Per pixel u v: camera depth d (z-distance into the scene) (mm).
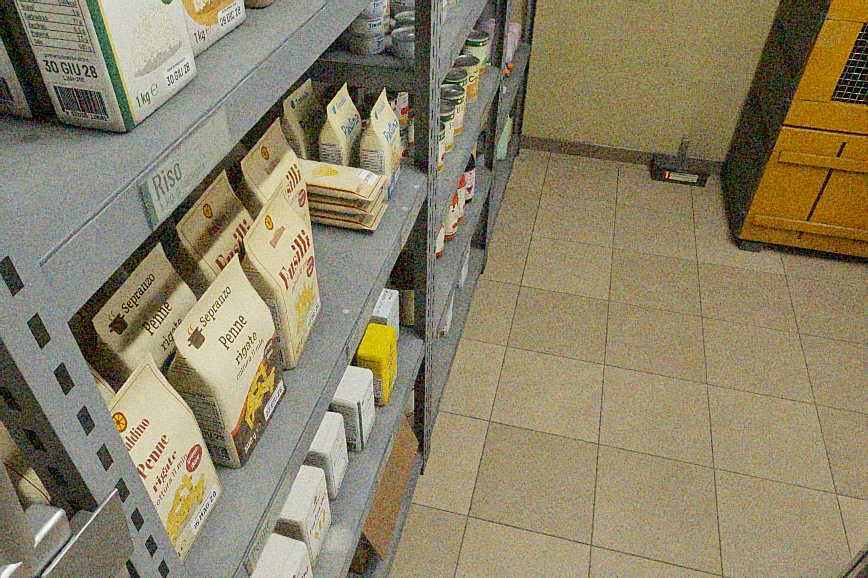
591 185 3096
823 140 2362
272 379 812
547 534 1795
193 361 667
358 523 1217
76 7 397
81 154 433
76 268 376
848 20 2112
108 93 433
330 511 1232
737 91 2921
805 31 2285
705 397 2156
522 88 3096
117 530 414
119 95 436
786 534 1802
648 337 2357
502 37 2033
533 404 2124
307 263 889
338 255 1079
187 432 654
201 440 681
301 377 884
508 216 2901
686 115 3044
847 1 2079
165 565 530
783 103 2389
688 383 2199
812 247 2638
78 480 414
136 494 472
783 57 2490
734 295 2531
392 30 1333
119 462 445
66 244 366
